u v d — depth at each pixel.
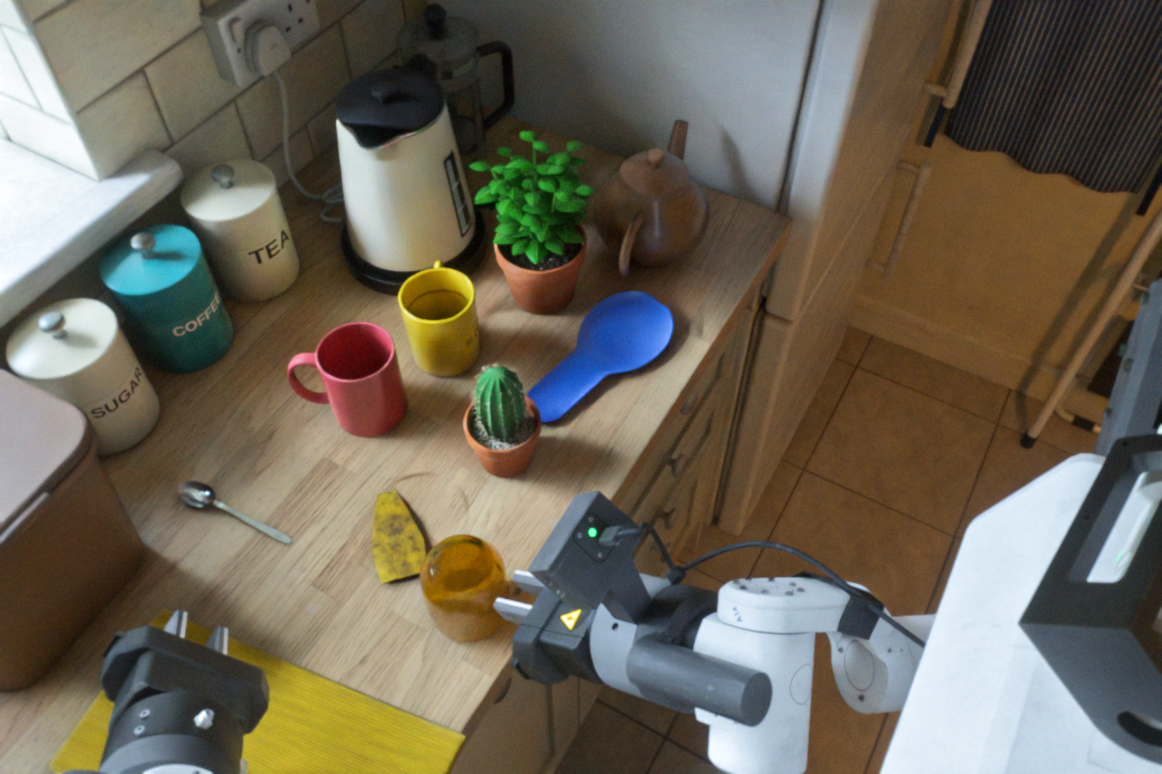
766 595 0.626
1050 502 0.448
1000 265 2.032
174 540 0.959
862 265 1.951
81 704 0.856
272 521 0.972
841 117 1.150
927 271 2.140
